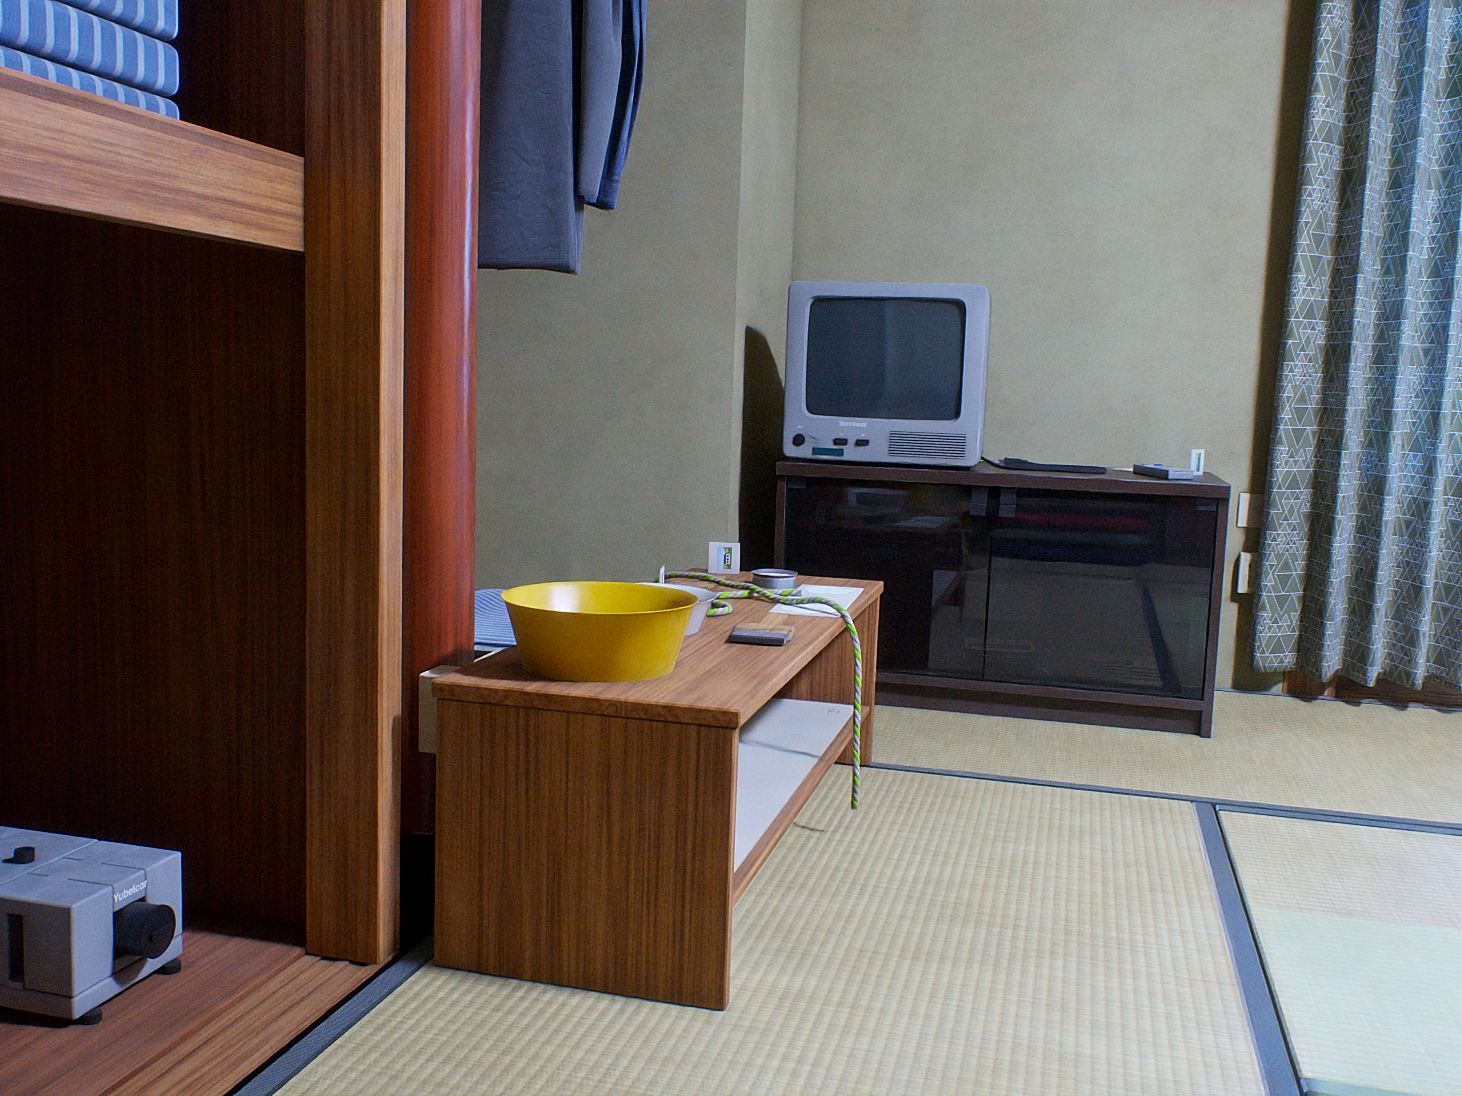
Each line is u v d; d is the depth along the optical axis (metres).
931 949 1.505
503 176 2.228
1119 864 1.802
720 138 2.592
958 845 1.854
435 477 1.514
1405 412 2.750
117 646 1.489
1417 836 1.964
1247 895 1.705
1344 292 2.734
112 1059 1.179
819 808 1.995
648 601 1.552
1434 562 2.721
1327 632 2.752
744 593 1.976
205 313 1.417
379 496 1.344
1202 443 2.894
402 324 1.363
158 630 1.473
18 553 1.510
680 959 1.344
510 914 1.387
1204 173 2.837
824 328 2.582
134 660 1.485
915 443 2.553
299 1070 1.201
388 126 1.312
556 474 2.750
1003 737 2.446
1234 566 2.904
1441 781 2.260
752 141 2.661
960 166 2.961
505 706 1.363
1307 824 2.002
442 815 1.394
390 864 1.412
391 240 1.331
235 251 1.400
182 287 1.421
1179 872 1.779
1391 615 2.801
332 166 1.319
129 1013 1.263
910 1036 1.301
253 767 1.461
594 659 1.383
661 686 1.387
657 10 2.597
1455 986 1.458
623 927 1.356
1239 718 2.658
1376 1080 1.248
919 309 2.533
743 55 2.564
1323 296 2.762
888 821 1.946
